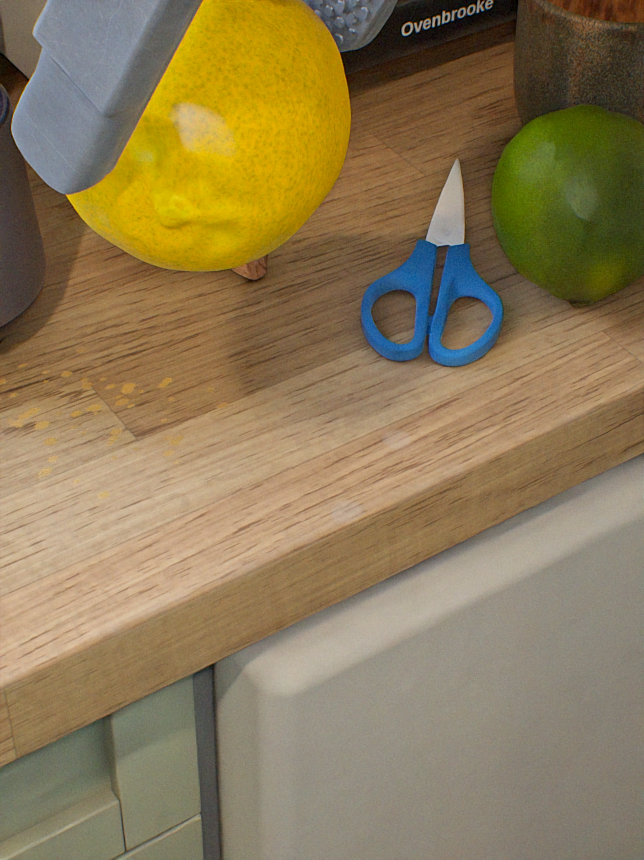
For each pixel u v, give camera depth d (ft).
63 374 2.028
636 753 2.602
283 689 1.936
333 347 2.074
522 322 2.115
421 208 2.309
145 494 1.871
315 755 2.047
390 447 1.933
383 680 2.035
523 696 2.271
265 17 1.263
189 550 1.805
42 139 1.190
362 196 2.331
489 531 2.100
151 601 1.748
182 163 1.216
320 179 1.291
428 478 1.894
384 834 2.274
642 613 2.331
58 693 1.718
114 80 1.089
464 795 2.344
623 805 2.693
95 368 2.040
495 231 2.268
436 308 2.102
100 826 2.144
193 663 1.823
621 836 2.765
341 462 1.913
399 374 2.034
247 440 1.941
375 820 2.236
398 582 2.033
